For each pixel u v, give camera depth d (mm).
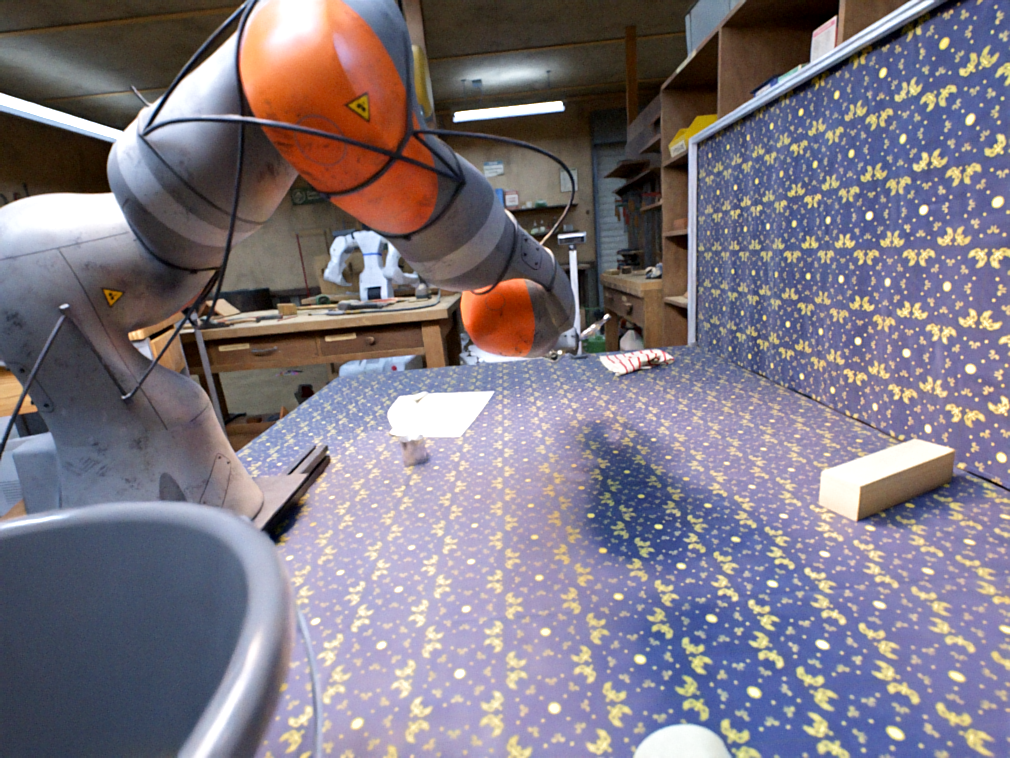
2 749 295
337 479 891
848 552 564
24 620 298
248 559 237
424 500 781
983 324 672
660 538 624
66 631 304
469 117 5258
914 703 382
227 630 271
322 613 545
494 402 1268
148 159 434
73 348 521
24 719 299
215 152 439
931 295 752
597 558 596
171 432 598
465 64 4651
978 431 695
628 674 431
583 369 1523
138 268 560
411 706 420
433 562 618
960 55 672
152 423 581
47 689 303
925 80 726
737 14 1462
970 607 469
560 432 1017
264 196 485
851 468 653
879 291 856
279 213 6314
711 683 415
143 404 573
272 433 1187
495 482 820
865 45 822
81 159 5510
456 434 1059
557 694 419
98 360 538
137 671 308
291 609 209
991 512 613
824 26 1141
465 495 785
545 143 6084
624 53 4750
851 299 922
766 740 365
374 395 1449
